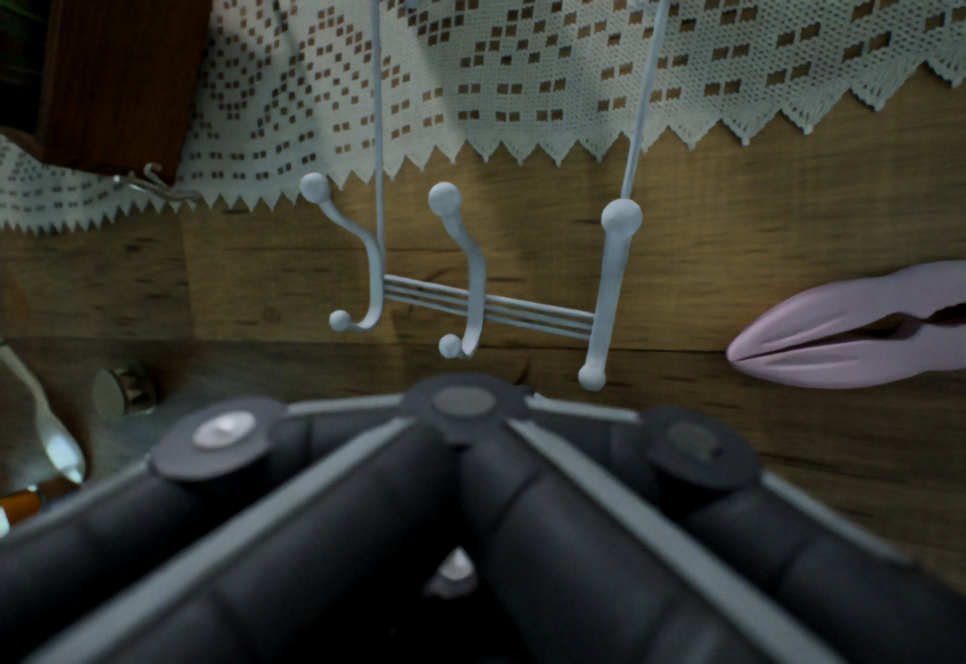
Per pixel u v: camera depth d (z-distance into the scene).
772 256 0.237
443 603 0.065
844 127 0.219
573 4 0.260
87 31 0.295
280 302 0.391
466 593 0.067
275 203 0.376
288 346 0.394
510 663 0.066
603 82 0.258
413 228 0.326
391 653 0.059
